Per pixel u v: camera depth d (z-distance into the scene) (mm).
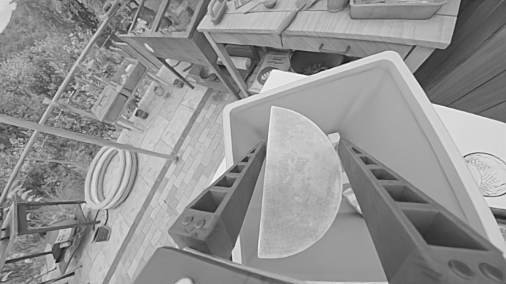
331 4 469
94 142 1003
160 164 1822
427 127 141
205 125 1720
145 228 1626
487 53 313
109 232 1812
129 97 1837
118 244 1721
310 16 525
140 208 1749
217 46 901
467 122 332
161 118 2085
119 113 1817
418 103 145
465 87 409
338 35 472
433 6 334
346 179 330
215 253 57
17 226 1328
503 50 291
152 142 2008
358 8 416
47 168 6511
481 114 449
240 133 270
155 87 2197
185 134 1803
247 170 94
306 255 193
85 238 2016
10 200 5768
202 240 52
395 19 404
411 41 378
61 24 16366
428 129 141
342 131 366
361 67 182
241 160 109
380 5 382
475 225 110
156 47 1205
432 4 329
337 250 191
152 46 1226
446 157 127
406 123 171
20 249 4246
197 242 54
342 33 459
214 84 1601
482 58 327
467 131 328
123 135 2361
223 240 63
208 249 54
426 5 336
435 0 364
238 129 266
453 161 122
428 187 156
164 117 2071
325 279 137
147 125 2171
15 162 5865
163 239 1494
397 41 397
